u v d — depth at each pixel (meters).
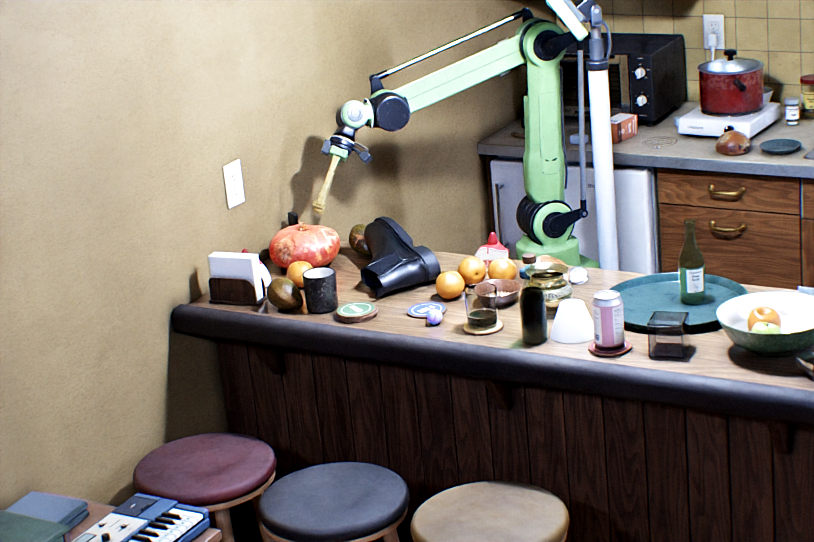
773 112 5.438
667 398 3.663
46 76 3.882
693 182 5.295
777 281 5.258
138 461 4.288
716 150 5.247
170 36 4.238
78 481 4.104
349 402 4.341
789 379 3.615
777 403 3.531
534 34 4.660
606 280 4.264
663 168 5.332
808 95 5.477
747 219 5.242
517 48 4.724
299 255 4.483
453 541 3.646
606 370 3.731
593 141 4.638
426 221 5.379
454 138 5.480
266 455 4.129
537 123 4.751
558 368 3.786
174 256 4.333
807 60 5.582
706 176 5.265
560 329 3.918
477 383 4.110
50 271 3.953
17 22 3.789
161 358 4.327
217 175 4.451
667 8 5.774
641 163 5.323
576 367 3.766
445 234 5.489
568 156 5.448
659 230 5.433
